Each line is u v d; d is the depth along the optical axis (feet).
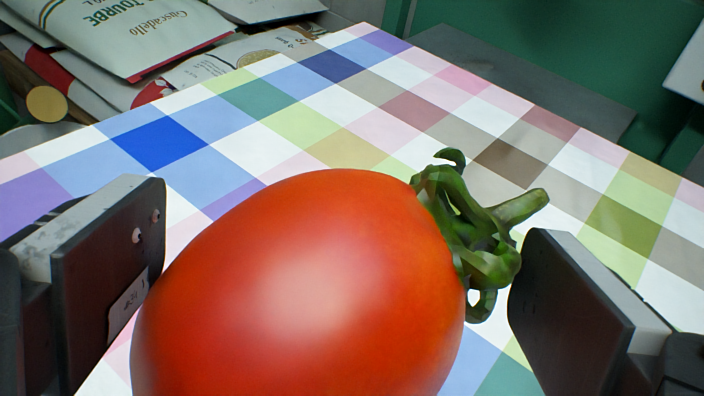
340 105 1.915
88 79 4.491
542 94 2.963
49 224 0.224
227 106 1.789
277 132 1.723
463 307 0.308
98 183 1.409
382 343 0.258
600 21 2.911
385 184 0.320
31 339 0.195
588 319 0.241
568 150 1.946
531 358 0.297
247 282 0.260
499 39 3.337
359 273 0.264
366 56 2.252
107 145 1.532
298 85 1.973
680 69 2.422
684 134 2.733
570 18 3.005
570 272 0.265
